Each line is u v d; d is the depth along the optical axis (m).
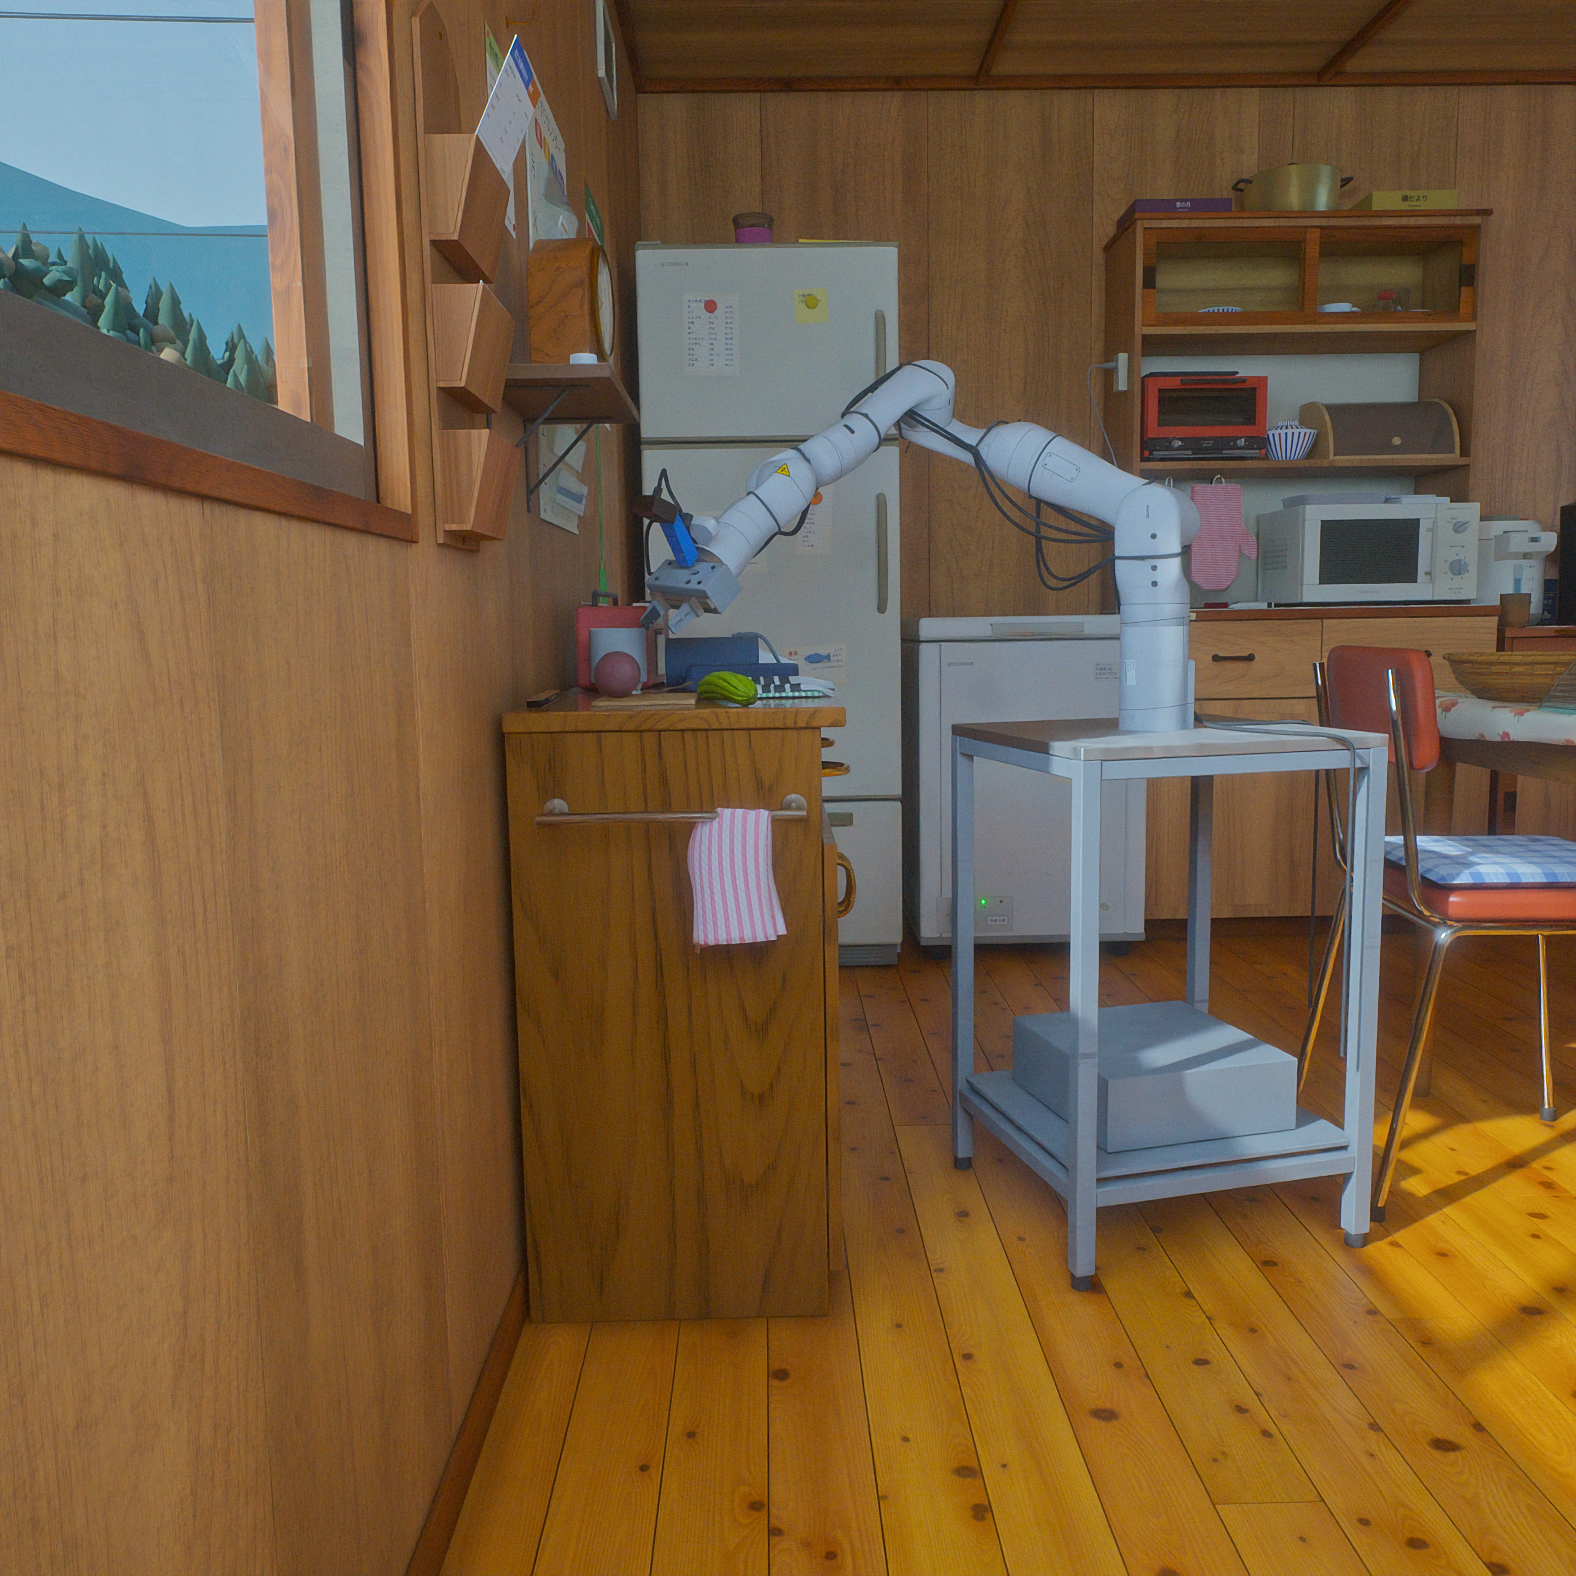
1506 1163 2.082
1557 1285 1.705
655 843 1.581
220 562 0.788
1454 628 3.421
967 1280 1.743
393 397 1.185
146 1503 0.674
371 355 1.180
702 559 1.781
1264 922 3.559
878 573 3.115
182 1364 0.717
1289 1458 1.366
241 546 0.820
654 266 3.060
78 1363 0.611
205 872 0.759
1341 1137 1.810
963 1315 1.656
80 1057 0.618
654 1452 1.393
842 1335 1.614
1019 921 3.340
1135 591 1.823
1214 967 3.260
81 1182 0.616
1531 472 3.832
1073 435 3.793
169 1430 0.701
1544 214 3.744
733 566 1.794
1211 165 3.709
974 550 3.827
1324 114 3.698
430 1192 1.242
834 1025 1.613
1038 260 3.731
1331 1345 1.574
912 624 3.384
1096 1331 1.614
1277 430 3.541
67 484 0.616
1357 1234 1.810
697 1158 1.631
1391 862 2.085
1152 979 3.162
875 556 3.149
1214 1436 1.404
